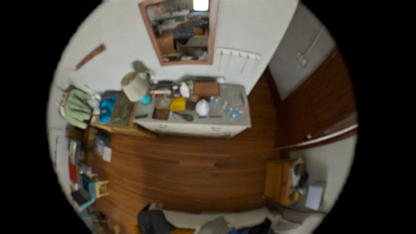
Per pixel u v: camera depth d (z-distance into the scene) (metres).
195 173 1.585
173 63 0.820
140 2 0.225
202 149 1.713
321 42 0.359
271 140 1.736
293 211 0.660
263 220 0.778
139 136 1.777
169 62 0.807
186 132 1.399
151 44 0.611
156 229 0.649
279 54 1.504
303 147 1.051
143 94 0.817
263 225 0.695
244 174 1.560
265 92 2.083
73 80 0.618
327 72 0.478
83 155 1.265
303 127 1.007
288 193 0.809
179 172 1.588
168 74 0.992
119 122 1.022
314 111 0.802
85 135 1.483
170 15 0.388
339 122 0.348
